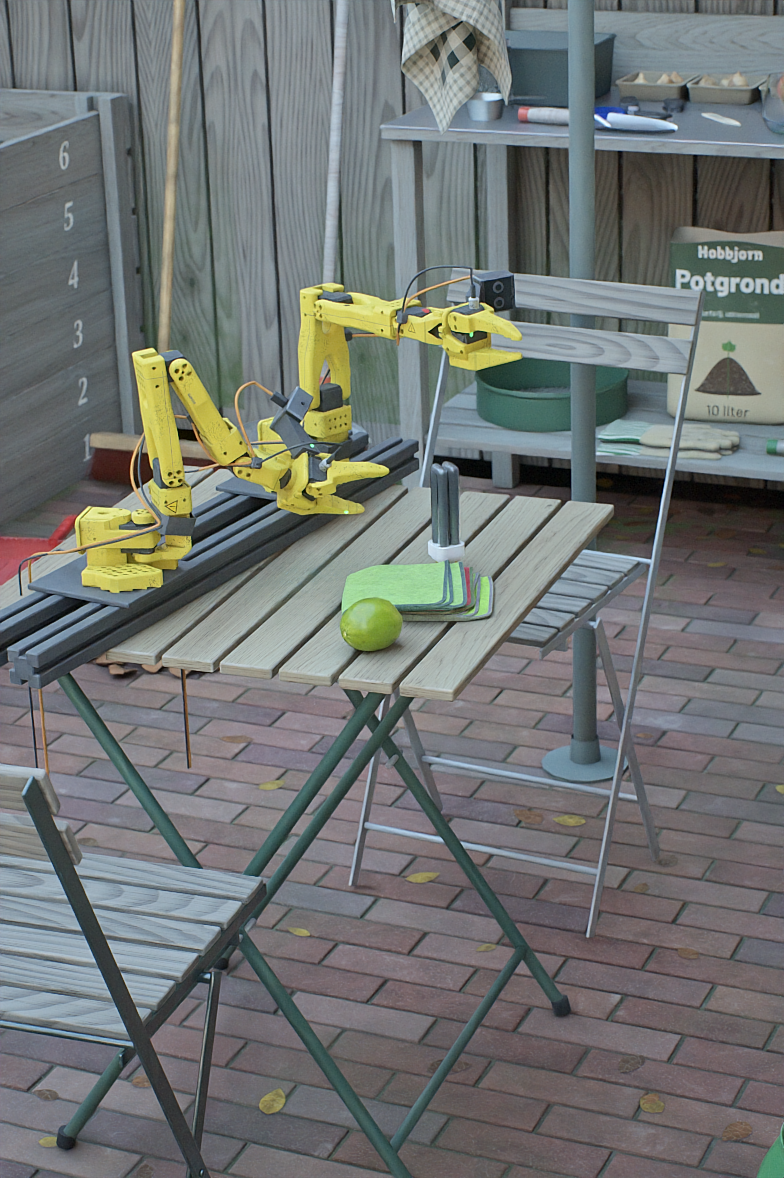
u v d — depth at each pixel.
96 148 5.357
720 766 3.994
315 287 2.925
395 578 2.782
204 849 3.788
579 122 3.626
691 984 3.358
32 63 5.481
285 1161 3.000
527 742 4.104
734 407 4.816
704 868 3.668
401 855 3.741
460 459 5.959
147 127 5.421
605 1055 3.199
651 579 3.487
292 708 4.264
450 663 2.616
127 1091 3.156
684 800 3.893
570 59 3.603
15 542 4.979
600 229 5.083
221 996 3.368
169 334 5.304
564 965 3.426
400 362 4.774
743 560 4.866
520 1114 3.078
